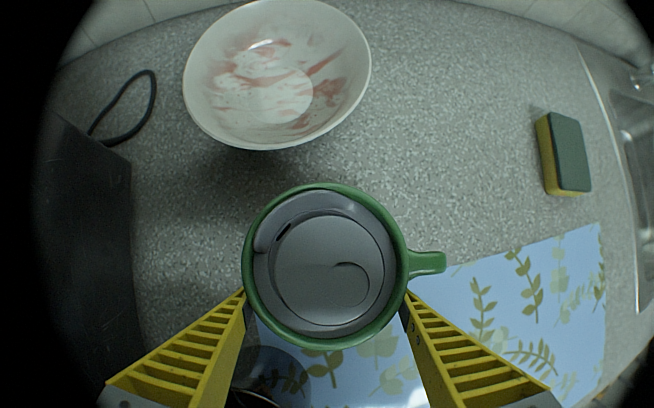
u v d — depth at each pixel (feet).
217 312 0.396
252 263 0.473
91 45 0.748
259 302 0.443
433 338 0.390
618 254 1.012
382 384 0.761
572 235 0.964
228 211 0.789
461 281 0.855
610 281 0.976
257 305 0.431
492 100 1.007
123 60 0.805
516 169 0.967
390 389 0.761
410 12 1.031
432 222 0.878
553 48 1.174
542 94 1.074
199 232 0.764
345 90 0.798
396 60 0.967
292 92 0.859
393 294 0.487
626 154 1.930
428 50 1.002
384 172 0.882
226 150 0.818
